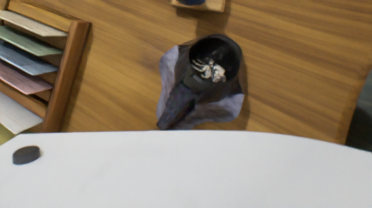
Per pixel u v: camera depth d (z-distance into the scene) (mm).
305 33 269
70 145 65
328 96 259
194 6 301
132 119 343
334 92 258
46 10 401
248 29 292
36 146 62
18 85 342
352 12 259
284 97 271
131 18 360
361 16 257
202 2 296
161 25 339
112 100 359
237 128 286
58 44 370
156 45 339
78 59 382
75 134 73
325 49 262
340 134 258
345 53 258
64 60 357
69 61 363
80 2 404
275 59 277
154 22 344
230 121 290
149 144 60
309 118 263
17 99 395
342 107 256
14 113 370
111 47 369
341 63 258
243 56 291
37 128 370
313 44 266
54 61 370
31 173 53
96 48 381
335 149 56
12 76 365
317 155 53
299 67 268
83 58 389
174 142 59
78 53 377
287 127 269
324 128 259
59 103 369
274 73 276
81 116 380
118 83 358
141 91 341
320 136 260
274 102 274
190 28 321
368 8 256
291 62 271
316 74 263
